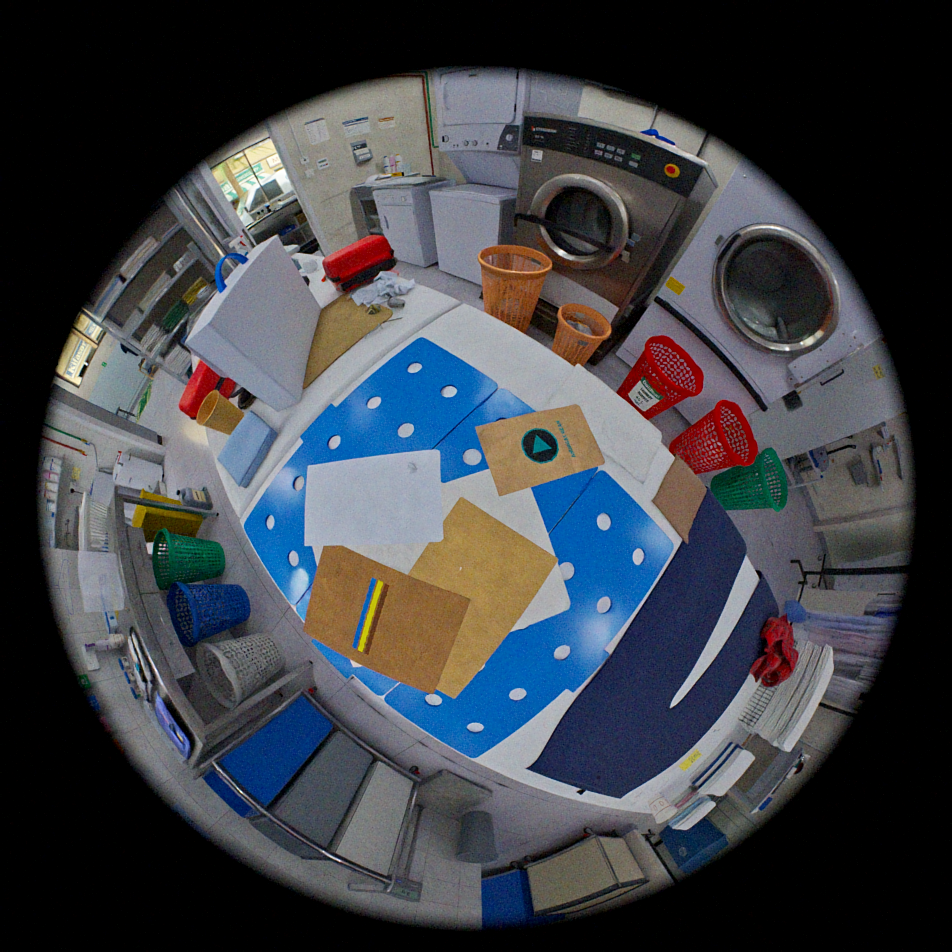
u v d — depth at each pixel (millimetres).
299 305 373
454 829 696
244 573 1155
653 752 271
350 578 353
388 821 450
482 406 407
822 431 590
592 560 360
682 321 797
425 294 481
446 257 1413
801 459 1117
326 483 382
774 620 286
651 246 559
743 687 287
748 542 1180
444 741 299
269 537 365
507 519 371
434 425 401
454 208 913
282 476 387
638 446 399
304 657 1070
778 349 446
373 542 364
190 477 1285
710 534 365
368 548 363
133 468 873
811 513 1191
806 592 929
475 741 299
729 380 840
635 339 1179
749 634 316
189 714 252
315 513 373
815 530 1145
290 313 345
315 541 362
